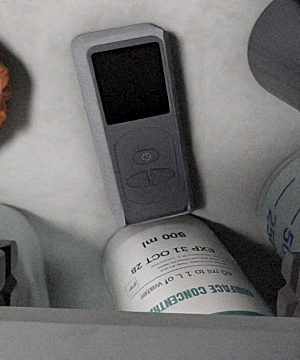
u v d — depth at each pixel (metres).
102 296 0.373
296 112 0.336
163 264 0.297
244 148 0.340
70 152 0.316
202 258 0.299
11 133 0.302
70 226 0.340
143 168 0.306
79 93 0.300
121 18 0.285
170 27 0.293
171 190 0.318
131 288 0.298
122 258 0.322
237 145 0.338
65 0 0.274
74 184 0.327
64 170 0.321
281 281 0.404
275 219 0.337
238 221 0.368
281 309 0.110
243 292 0.278
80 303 0.372
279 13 0.283
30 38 0.280
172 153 0.306
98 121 0.289
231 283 0.282
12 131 0.302
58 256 0.349
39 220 0.333
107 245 0.347
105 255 0.346
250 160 0.346
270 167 0.352
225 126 0.330
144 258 0.308
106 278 0.339
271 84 0.293
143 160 0.303
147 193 0.315
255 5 0.297
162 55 0.277
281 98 0.297
